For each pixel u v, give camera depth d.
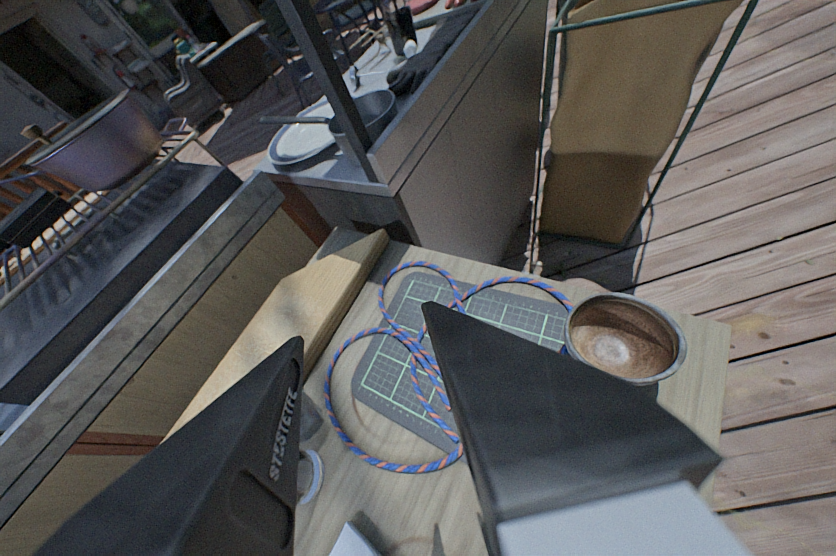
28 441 0.398
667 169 0.807
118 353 0.453
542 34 0.851
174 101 4.167
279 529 0.056
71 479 0.450
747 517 0.678
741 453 0.735
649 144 0.807
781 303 0.865
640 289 1.027
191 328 0.533
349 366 0.416
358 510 0.314
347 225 0.678
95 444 0.463
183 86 4.546
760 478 0.702
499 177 0.899
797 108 1.177
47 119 4.789
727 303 0.913
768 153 1.122
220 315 0.571
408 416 0.345
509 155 0.919
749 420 0.761
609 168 0.949
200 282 0.523
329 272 0.486
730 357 0.841
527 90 0.883
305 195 0.657
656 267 1.047
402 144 0.457
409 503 0.301
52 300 0.477
